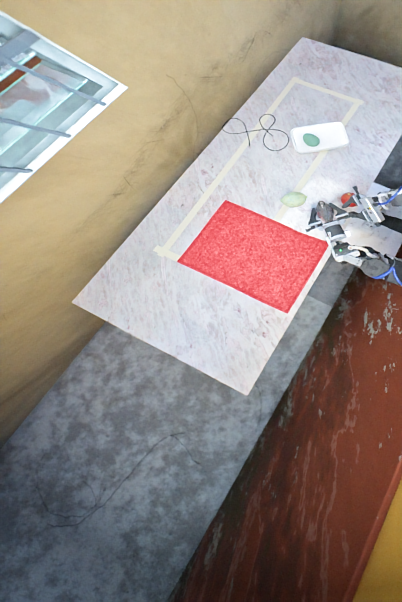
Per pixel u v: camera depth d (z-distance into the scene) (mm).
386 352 753
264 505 823
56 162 554
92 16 447
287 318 709
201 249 768
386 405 631
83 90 567
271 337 693
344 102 954
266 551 690
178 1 577
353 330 1007
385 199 613
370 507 509
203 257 761
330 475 654
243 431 1187
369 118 930
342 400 798
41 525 1080
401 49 1747
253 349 684
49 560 1046
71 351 1198
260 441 1138
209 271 747
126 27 510
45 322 876
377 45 1804
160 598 1010
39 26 393
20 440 1176
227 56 868
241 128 916
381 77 994
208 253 765
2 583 1024
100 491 1117
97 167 663
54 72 1905
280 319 708
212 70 842
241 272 746
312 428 849
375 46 1823
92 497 1110
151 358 1285
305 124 922
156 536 1069
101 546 1059
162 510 1096
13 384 935
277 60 1249
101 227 829
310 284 739
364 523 500
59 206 632
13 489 1119
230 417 1205
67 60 476
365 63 1018
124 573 1033
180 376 1260
